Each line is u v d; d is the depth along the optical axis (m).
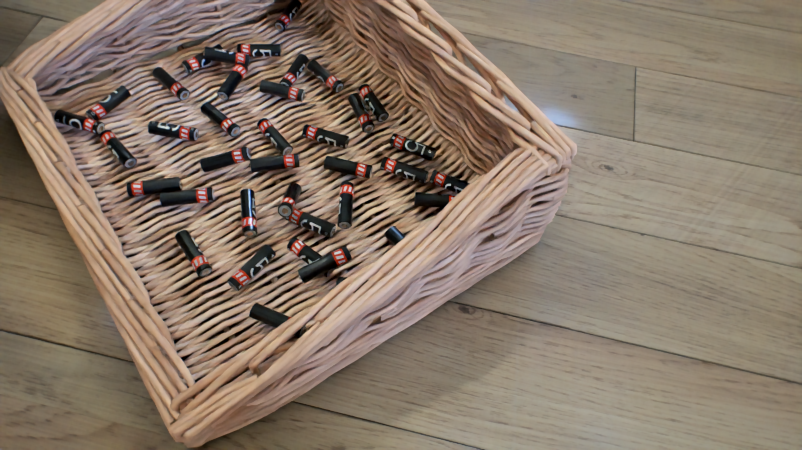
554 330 0.568
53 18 0.756
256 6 0.749
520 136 0.528
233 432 0.503
